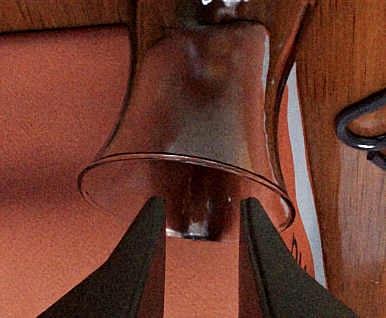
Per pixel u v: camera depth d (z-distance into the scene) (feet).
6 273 1.001
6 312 0.982
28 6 1.164
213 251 0.945
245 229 0.471
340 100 1.241
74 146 1.086
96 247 0.985
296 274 0.418
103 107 1.104
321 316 0.381
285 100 1.080
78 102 1.119
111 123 1.087
